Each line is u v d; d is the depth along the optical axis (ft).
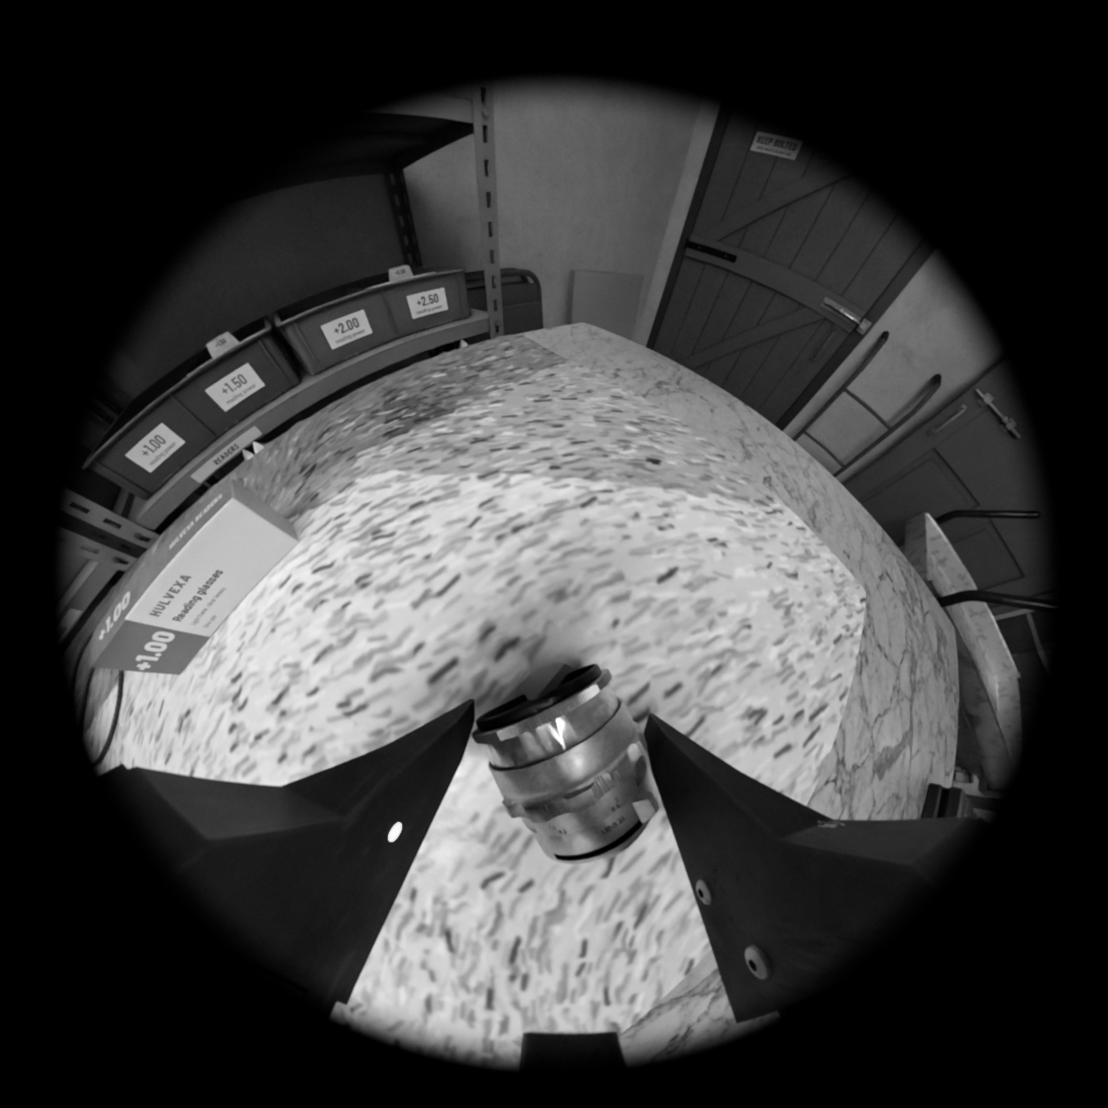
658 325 3.848
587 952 0.191
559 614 0.428
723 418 0.786
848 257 1.176
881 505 2.505
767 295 2.249
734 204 1.516
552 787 0.176
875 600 0.517
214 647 0.315
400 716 0.336
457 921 0.203
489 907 0.221
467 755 0.324
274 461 0.520
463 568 0.449
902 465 1.993
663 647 0.419
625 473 0.582
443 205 1.072
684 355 3.985
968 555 1.527
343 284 1.099
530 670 0.369
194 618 0.275
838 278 1.439
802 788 0.310
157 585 0.195
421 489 0.517
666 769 0.199
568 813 0.173
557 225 1.720
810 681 0.403
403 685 0.357
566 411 0.675
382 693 0.346
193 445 0.637
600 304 2.915
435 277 0.976
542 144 0.876
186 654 0.275
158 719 0.217
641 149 1.108
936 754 0.308
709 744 0.352
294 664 0.339
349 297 0.773
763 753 0.343
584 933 0.208
